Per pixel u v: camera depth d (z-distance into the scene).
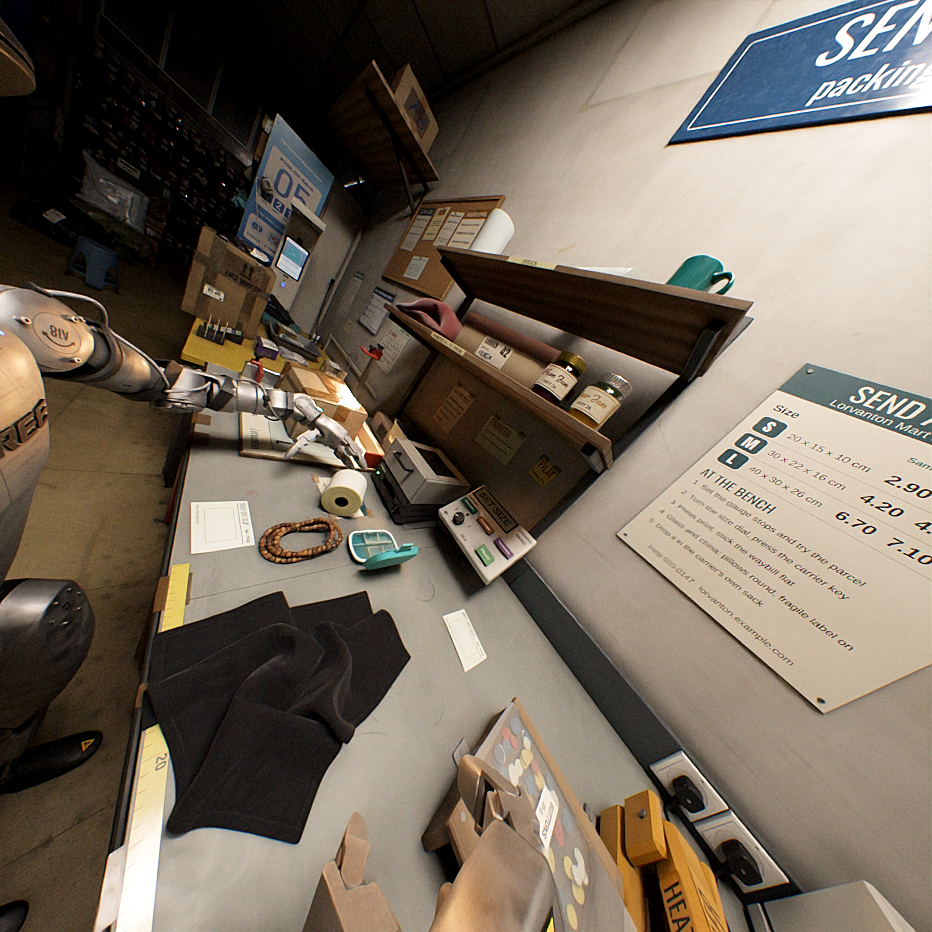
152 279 2.717
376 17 1.571
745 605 0.461
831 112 0.496
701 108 0.655
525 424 0.833
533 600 0.678
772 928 0.340
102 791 0.508
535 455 0.791
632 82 0.808
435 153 1.615
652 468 0.595
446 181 1.454
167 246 3.874
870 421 0.409
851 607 0.388
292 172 1.635
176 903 0.155
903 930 0.279
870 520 0.392
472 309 1.100
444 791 0.282
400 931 0.086
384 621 0.387
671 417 0.589
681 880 0.251
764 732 0.421
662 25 0.776
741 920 0.358
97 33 2.656
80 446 0.999
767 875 0.367
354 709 0.292
